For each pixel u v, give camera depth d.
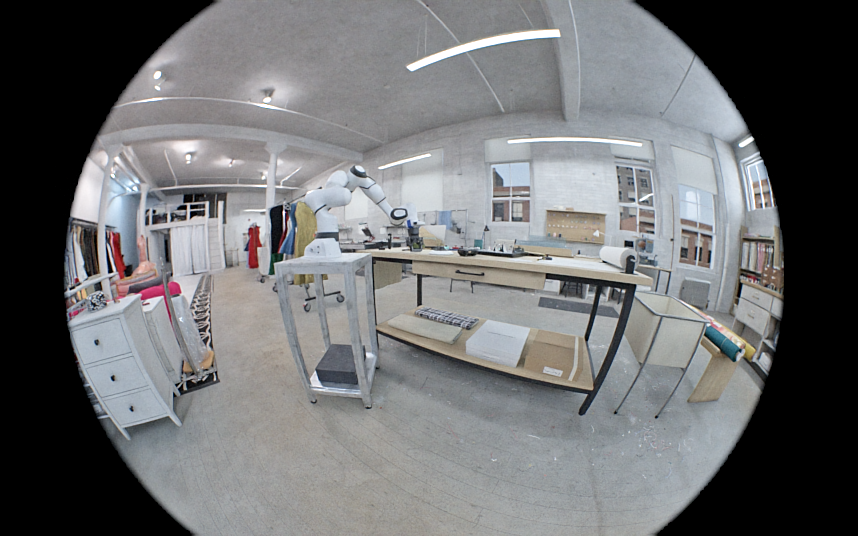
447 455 0.699
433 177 4.875
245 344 1.468
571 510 0.262
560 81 1.855
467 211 4.068
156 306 0.662
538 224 3.695
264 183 7.614
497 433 0.808
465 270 1.083
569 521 0.211
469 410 1.000
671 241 2.077
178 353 0.868
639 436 0.463
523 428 0.813
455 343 1.381
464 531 0.296
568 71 1.413
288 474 0.468
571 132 2.813
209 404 0.666
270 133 3.478
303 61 1.566
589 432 0.655
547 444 0.670
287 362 1.342
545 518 0.273
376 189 1.225
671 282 2.170
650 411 0.579
